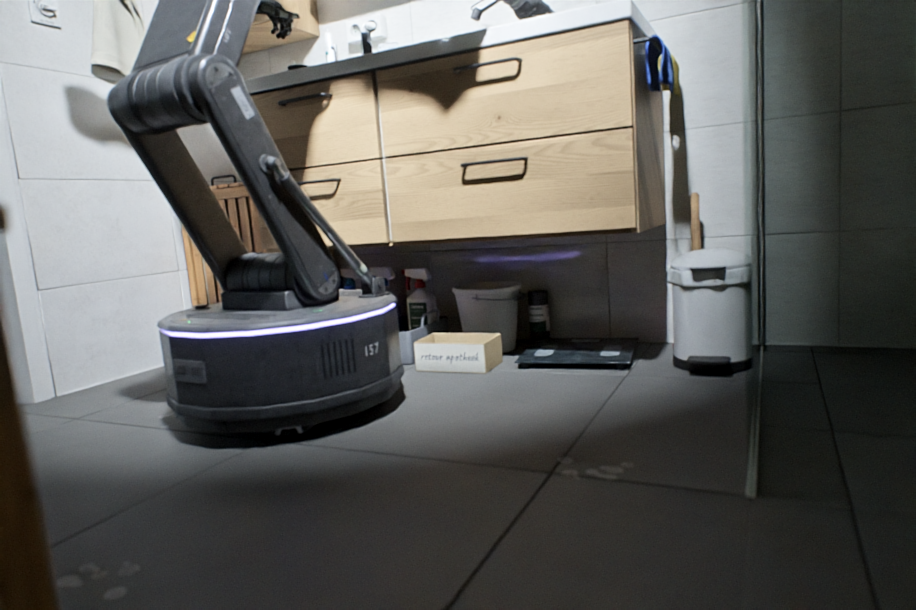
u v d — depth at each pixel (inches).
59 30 71.56
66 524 38.63
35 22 69.22
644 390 56.47
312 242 52.41
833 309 66.56
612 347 69.94
